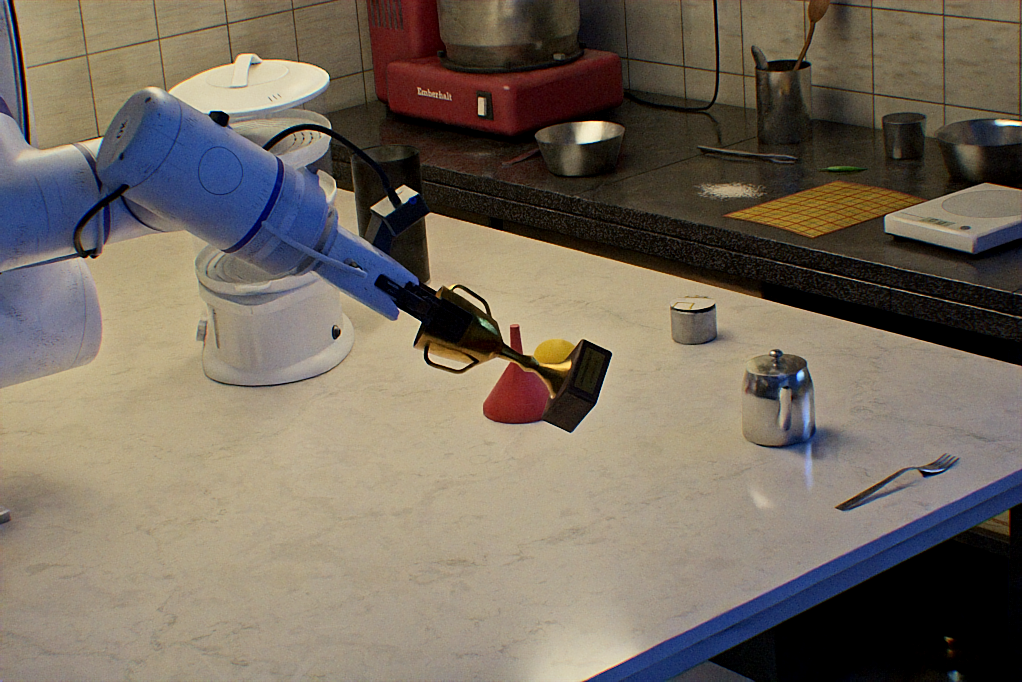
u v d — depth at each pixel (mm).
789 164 3496
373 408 2667
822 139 3638
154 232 1991
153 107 1855
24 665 2076
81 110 3780
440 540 2276
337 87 4144
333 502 2395
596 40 4152
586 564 2191
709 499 2322
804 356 2723
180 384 2807
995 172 3277
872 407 2540
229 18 3947
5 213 1899
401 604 2137
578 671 1976
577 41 4194
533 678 1970
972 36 3473
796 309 2899
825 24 3701
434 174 3680
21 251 1921
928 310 2918
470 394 2687
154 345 2968
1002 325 2829
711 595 2103
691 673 3161
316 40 4088
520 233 3577
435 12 3963
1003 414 2488
